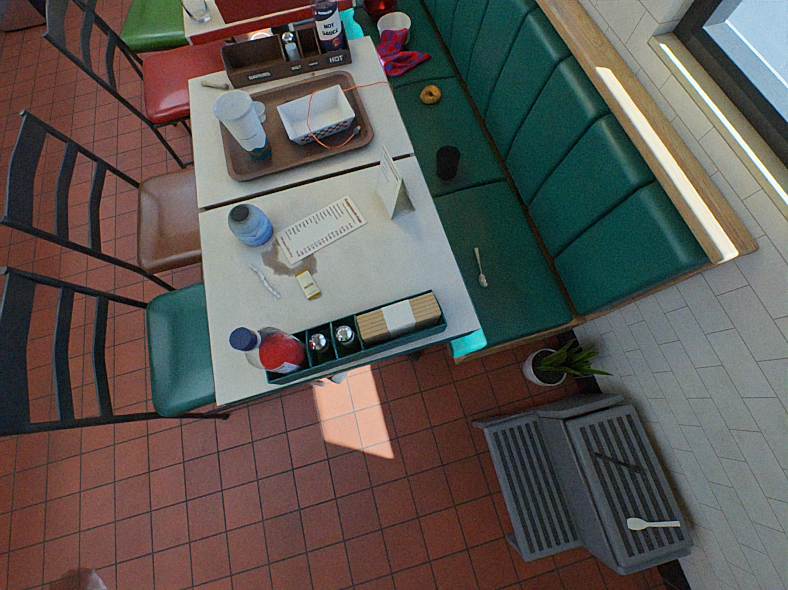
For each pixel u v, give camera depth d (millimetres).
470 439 1310
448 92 1307
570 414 976
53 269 1637
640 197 686
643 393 991
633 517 861
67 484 1310
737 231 587
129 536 1242
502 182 1167
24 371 694
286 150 872
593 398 1055
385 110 907
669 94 667
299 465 1303
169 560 1212
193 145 895
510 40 958
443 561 1181
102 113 1979
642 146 670
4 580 1206
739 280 635
